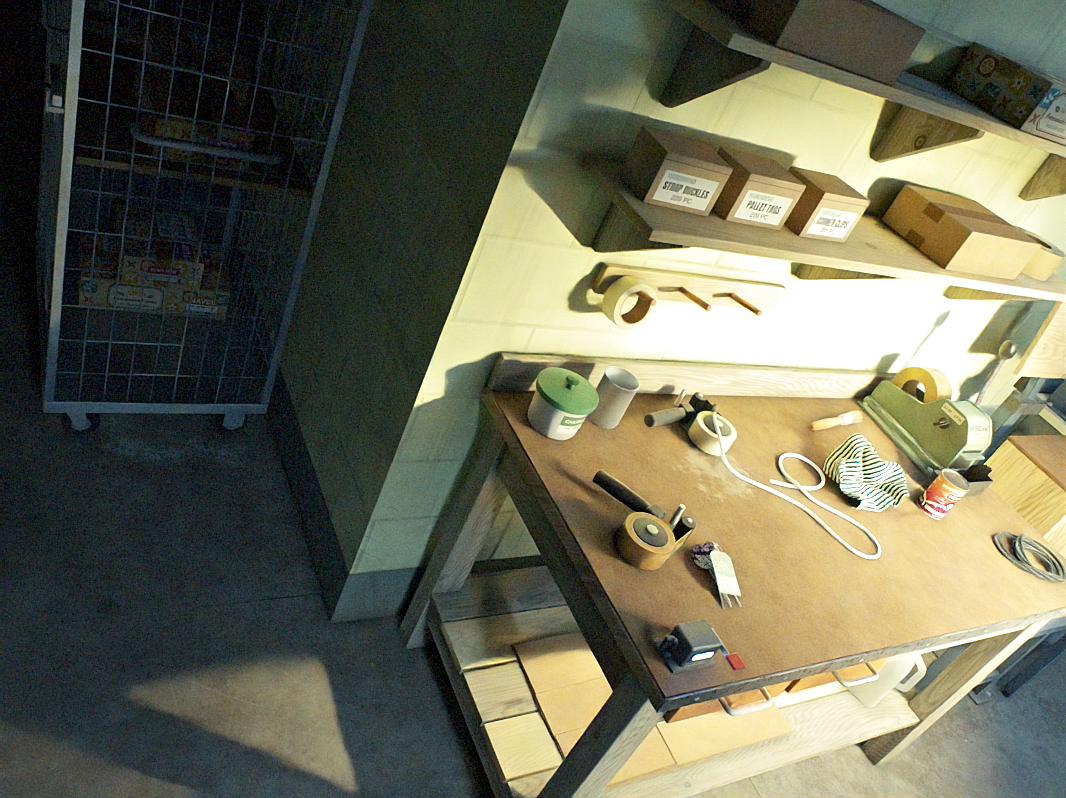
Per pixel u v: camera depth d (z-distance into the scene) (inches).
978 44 71.55
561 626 89.45
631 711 59.58
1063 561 89.39
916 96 60.82
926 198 77.77
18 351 104.43
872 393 100.54
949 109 63.11
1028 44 75.41
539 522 70.92
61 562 84.58
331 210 92.73
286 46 107.87
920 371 96.39
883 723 96.16
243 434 107.62
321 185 87.19
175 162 81.98
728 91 65.27
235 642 84.80
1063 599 83.33
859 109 72.20
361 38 79.04
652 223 57.55
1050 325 98.14
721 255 77.30
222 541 93.68
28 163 136.95
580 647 87.06
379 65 81.94
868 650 66.26
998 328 107.46
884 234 78.05
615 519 67.18
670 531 65.12
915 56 70.79
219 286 110.93
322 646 88.09
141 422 102.84
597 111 61.65
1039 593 82.53
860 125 73.52
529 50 59.11
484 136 64.28
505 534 93.09
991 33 72.66
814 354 94.36
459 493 84.90
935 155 80.21
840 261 67.30
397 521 83.83
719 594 64.83
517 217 65.05
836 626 67.08
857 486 84.68
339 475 89.19
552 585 93.61
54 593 81.79
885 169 78.64
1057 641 117.71
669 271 75.30
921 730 100.83
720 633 61.53
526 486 72.72
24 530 85.82
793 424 90.83
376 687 86.73
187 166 80.59
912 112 72.97
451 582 86.49
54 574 83.31
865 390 101.51
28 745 70.66
